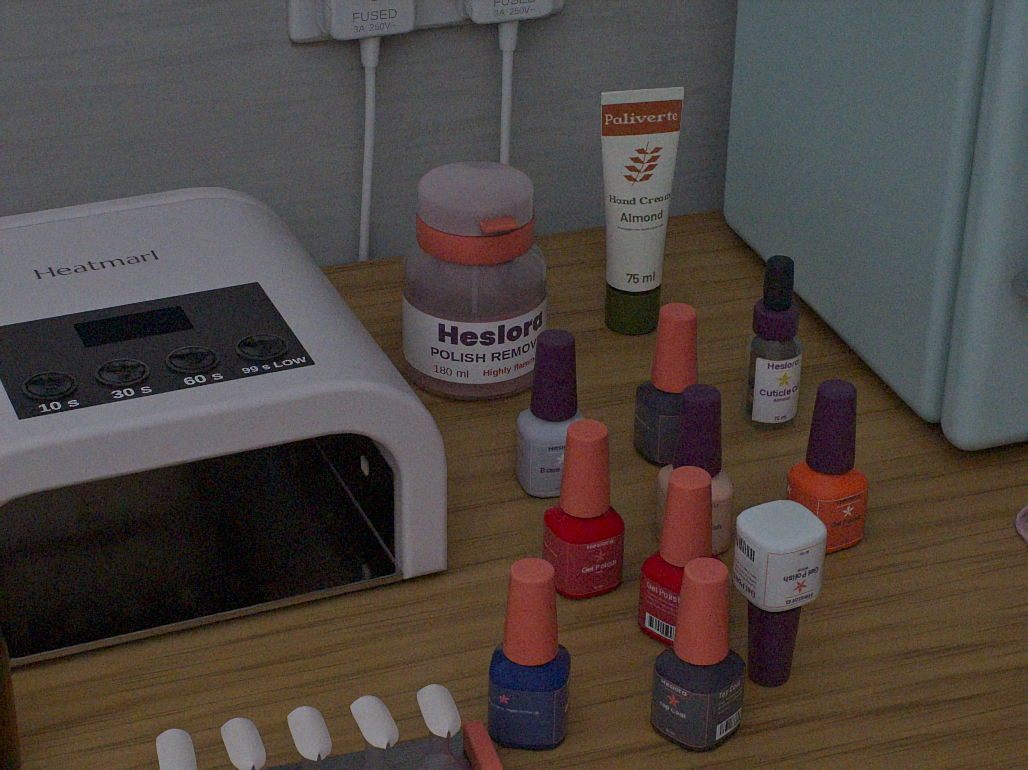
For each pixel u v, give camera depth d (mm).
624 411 1079
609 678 901
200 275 964
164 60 1140
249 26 1147
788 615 879
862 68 1055
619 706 886
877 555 979
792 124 1133
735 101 1193
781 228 1164
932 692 897
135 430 862
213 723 872
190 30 1137
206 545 961
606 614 938
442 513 938
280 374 893
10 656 893
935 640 927
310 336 921
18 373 888
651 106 1096
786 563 859
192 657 908
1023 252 984
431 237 1054
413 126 1206
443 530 943
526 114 1226
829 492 963
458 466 1034
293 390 884
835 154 1095
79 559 951
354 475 985
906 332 1055
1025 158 960
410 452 917
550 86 1223
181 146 1165
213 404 873
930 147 1007
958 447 1033
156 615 918
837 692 896
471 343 1064
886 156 1047
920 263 1032
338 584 939
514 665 850
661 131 1102
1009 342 1006
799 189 1138
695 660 849
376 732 809
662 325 1011
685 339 1011
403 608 939
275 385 886
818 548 863
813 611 943
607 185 1109
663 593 907
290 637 920
